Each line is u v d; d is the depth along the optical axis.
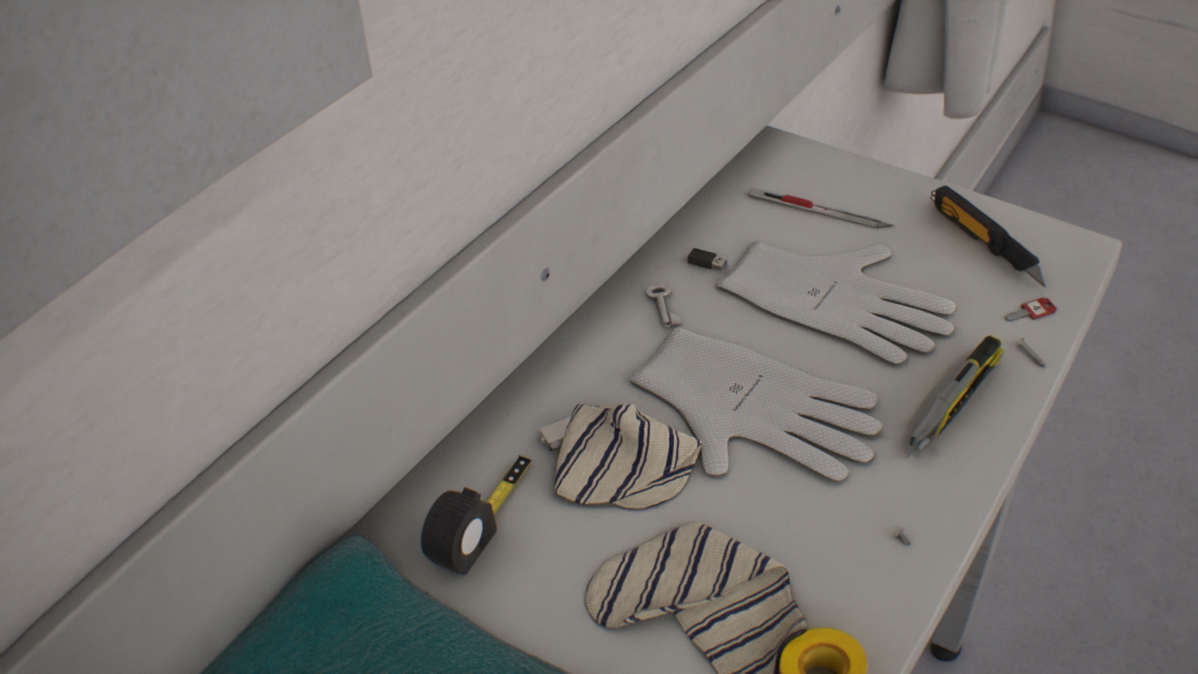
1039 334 1.085
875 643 0.820
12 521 0.603
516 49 0.919
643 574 0.876
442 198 0.898
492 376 1.006
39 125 0.476
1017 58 2.508
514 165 0.970
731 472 0.963
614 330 1.108
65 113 0.488
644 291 1.153
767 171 1.314
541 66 0.957
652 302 1.139
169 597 0.721
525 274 1.001
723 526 0.917
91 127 0.504
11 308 0.489
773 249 1.191
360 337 0.858
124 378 0.664
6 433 0.587
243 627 0.802
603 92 1.055
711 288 1.154
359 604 0.824
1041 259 1.176
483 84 0.897
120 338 0.653
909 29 1.641
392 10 0.780
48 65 0.471
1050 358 1.058
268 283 0.757
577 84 1.013
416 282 0.903
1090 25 2.696
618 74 1.067
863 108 1.691
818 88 1.510
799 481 0.952
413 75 0.822
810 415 1.006
